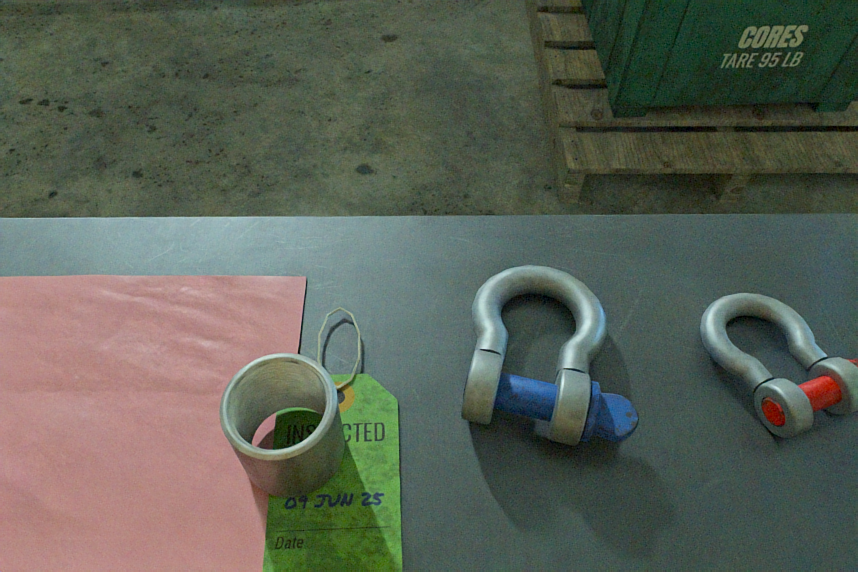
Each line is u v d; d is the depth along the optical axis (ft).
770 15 4.540
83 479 1.006
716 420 1.080
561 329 1.175
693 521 0.987
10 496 0.987
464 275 1.240
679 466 1.035
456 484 1.015
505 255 1.268
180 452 1.032
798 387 1.019
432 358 1.139
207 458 1.027
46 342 1.143
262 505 0.990
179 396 1.090
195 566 0.940
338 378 1.107
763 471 1.032
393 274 1.240
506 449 1.048
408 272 1.243
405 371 1.125
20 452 1.025
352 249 1.273
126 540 0.960
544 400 1.007
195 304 1.194
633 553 0.960
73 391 1.090
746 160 5.030
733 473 1.029
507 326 1.178
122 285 1.215
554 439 1.007
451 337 1.164
